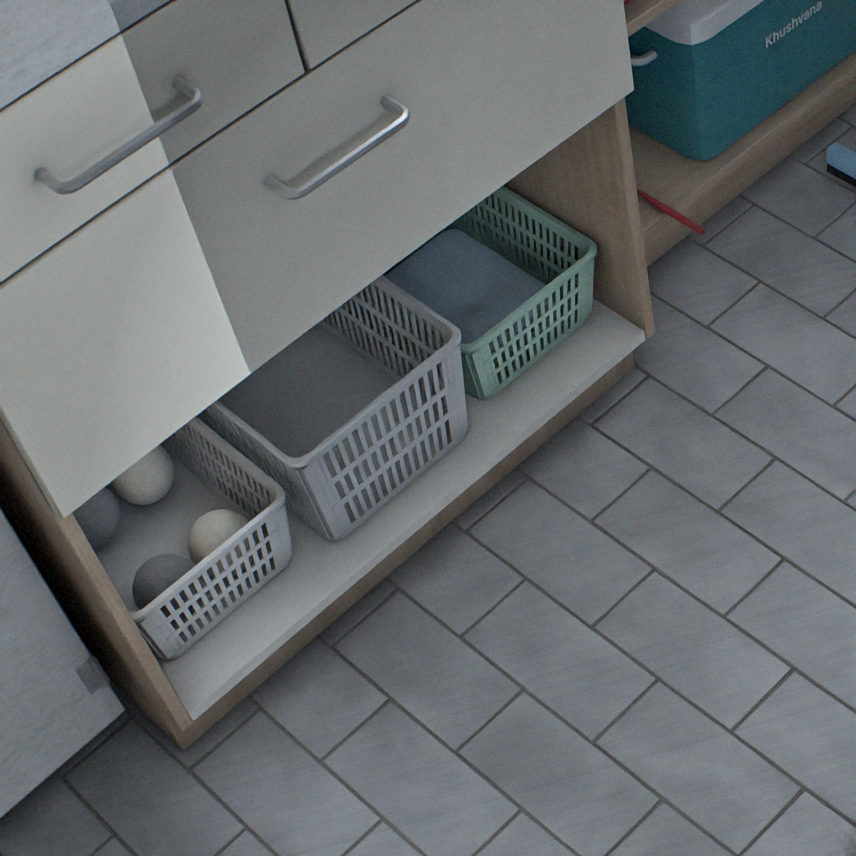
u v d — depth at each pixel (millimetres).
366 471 1889
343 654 1876
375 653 1876
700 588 1919
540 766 1788
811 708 1824
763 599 1908
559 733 1811
